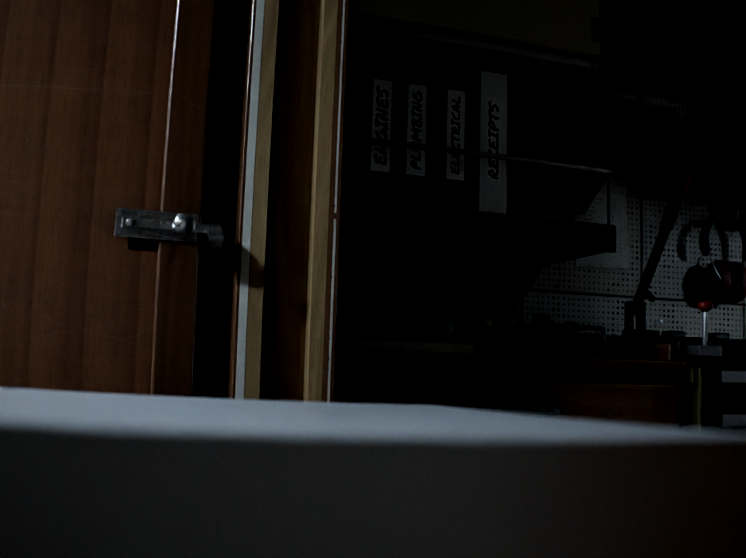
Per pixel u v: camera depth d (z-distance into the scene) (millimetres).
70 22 1105
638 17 1832
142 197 1115
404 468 300
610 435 329
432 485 301
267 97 1169
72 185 1089
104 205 1099
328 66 1200
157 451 286
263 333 1159
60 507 278
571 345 1570
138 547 281
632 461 315
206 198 1153
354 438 298
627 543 312
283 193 1185
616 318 2063
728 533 320
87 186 1095
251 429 307
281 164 1188
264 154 1161
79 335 1075
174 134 1129
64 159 1089
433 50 1740
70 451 280
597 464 313
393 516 298
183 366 1106
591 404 1424
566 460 311
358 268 1875
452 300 1901
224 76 1175
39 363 1057
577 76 1848
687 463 319
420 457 301
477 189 1658
